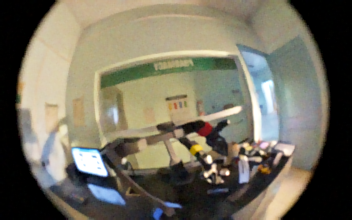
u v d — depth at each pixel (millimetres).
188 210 267
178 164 641
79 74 723
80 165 493
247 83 902
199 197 366
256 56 2865
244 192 252
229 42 927
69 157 521
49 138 307
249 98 915
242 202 195
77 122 674
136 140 231
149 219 187
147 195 214
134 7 873
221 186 405
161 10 904
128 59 789
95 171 514
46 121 313
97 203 224
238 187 325
